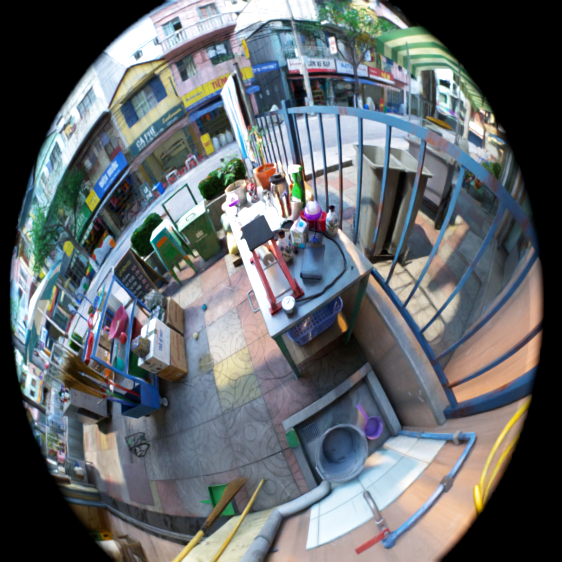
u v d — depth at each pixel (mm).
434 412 430
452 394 355
